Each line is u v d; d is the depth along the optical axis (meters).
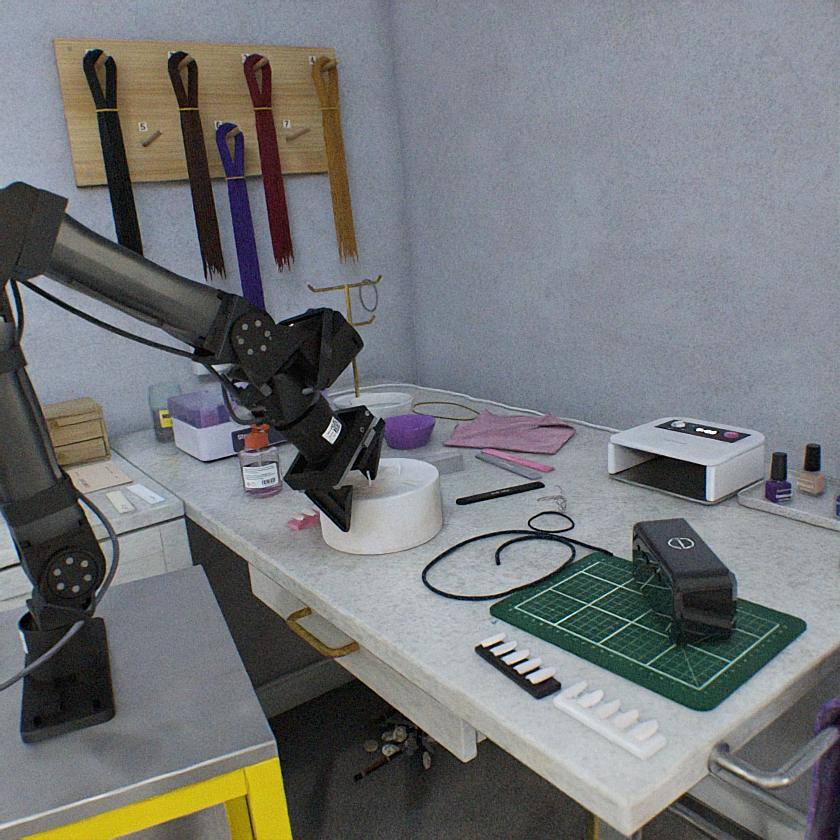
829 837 0.639
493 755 1.666
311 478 0.818
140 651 0.758
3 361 0.619
